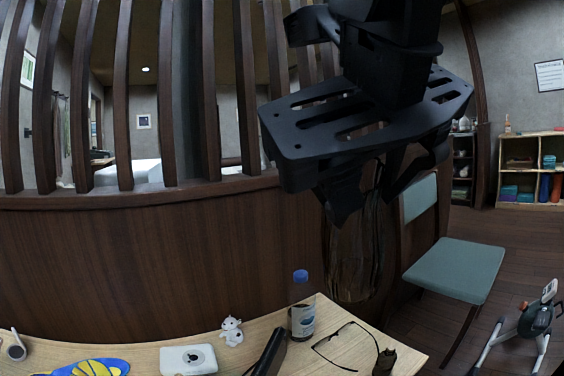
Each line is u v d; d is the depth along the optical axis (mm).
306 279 406
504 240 1023
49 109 410
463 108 125
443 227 1105
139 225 441
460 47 2209
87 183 412
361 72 122
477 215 1617
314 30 152
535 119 1342
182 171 679
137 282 419
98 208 398
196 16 644
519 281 551
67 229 364
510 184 1623
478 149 1768
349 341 357
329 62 744
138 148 5397
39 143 362
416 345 579
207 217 510
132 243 429
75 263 359
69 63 2538
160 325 423
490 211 1572
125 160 453
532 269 545
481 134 1736
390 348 236
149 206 455
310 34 153
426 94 117
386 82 104
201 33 547
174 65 746
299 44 171
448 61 2407
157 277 442
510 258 796
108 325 361
